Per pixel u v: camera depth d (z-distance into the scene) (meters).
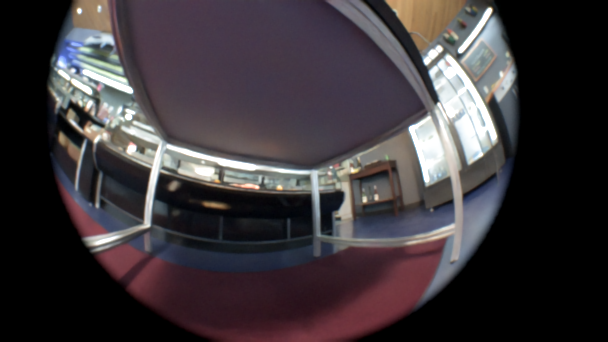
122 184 0.518
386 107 0.490
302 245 1.042
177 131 0.677
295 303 0.214
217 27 0.257
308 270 0.536
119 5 0.110
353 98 0.451
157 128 0.583
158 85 0.383
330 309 0.140
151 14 0.189
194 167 2.978
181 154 1.238
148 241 0.331
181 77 0.366
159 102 0.461
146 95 0.417
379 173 2.263
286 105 0.486
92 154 0.375
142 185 0.598
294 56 0.328
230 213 0.863
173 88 0.402
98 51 1.194
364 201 2.081
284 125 0.597
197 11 0.218
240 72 0.367
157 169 0.622
